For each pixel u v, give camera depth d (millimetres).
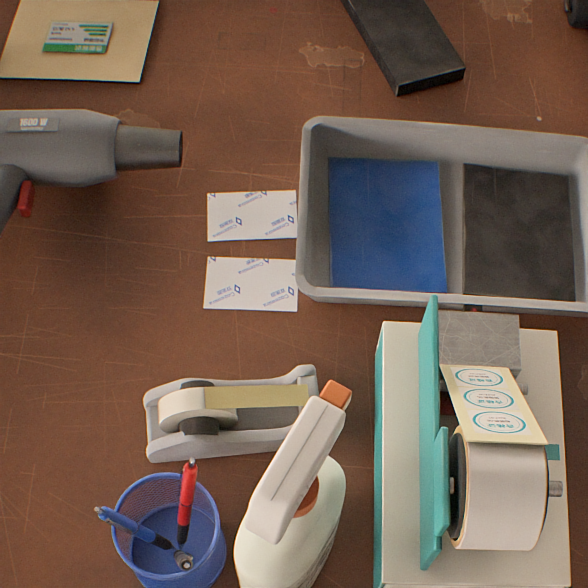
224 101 938
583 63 996
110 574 787
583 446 858
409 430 765
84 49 939
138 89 934
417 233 900
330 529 668
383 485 750
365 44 976
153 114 926
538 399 783
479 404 689
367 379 859
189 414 769
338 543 812
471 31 995
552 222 918
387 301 864
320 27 978
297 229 853
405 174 919
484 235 906
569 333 891
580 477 849
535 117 965
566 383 876
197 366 849
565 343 888
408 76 942
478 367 760
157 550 794
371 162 920
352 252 887
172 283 871
